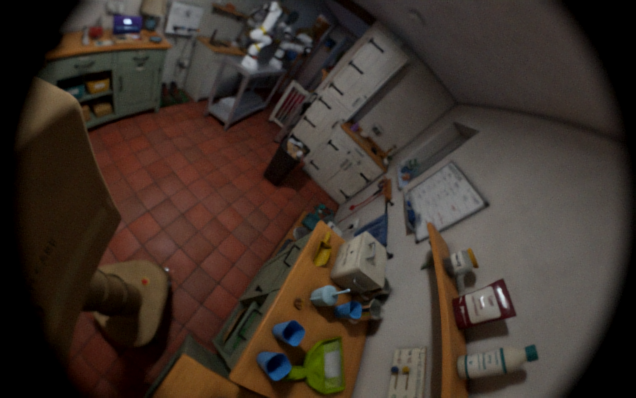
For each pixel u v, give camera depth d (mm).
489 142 827
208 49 1369
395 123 2137
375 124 2241
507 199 525
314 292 585
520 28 275
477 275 460
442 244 613
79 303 102
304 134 2395
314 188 2463
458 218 708
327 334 541
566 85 245
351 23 2459
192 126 1614
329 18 2705
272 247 1558
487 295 321
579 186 244
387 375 424
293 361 416
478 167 803
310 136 2383
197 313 876
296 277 607
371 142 2384
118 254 694
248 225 1517
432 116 1905
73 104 61
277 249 1440
